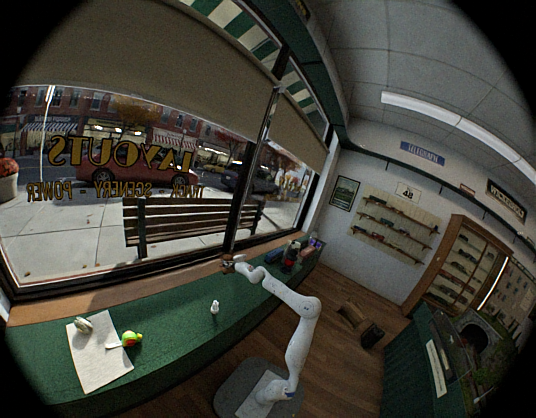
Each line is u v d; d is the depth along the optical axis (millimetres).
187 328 560
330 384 718
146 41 212
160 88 398
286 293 562
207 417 373
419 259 1721
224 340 733
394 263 2034
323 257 2916
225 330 637
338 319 1509
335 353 1035
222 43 442
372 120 2009
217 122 703
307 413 486
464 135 715
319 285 2158
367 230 2340
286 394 341
